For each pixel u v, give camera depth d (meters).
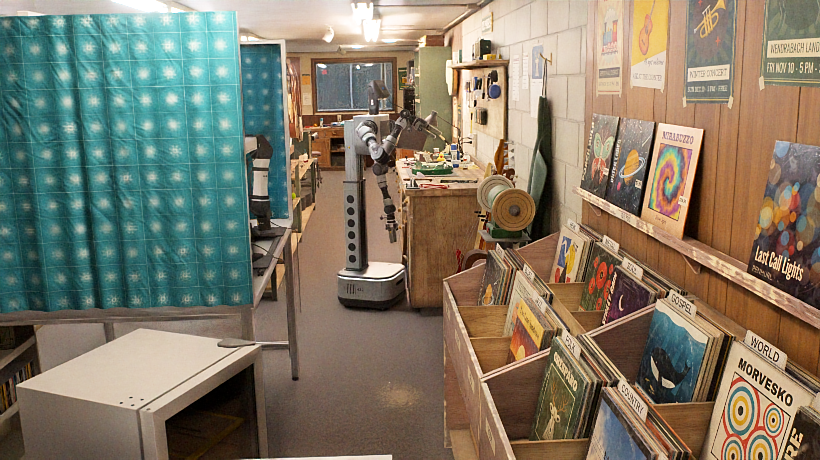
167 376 1.905
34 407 1.840
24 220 2.265
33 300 2.318
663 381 1.878
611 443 1.559
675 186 2.095
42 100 2.196
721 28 1.845
